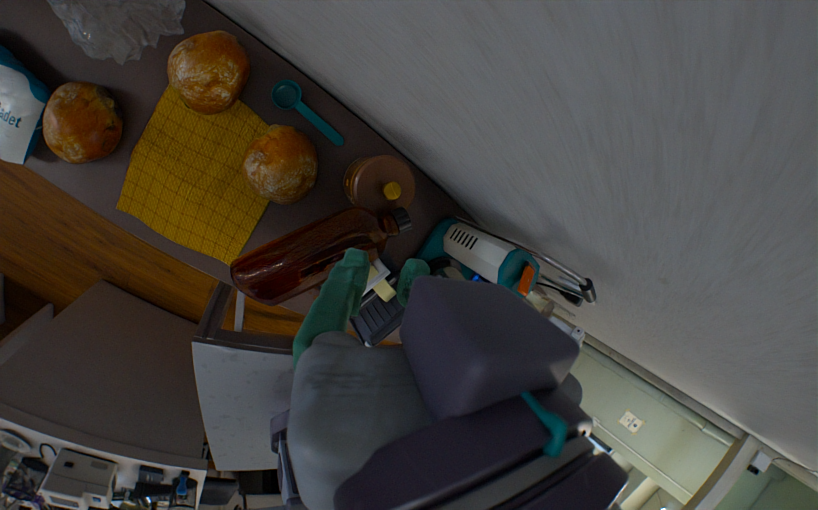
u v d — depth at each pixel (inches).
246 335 13.99
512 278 13.24
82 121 3.01
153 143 6.35
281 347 15.00
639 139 3.25
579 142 4.58
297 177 9.42
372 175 10.49
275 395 14.87
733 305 3.93
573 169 5.63
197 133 7.57
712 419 20.92
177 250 8.56
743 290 3.26
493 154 7.89
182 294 29.67
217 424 12.34
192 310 31.40
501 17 2.86
